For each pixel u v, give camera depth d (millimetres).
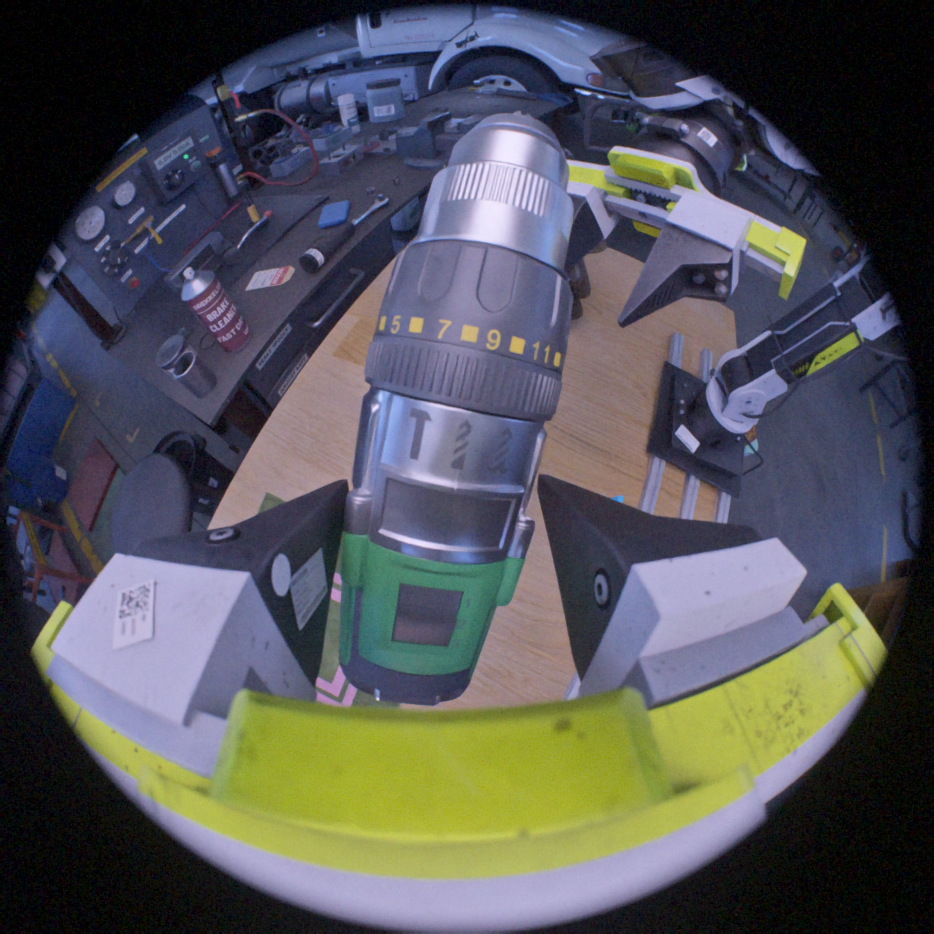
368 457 93
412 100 2101
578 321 589
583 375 550
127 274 549
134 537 569
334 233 599
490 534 89
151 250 583
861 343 180
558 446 509
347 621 109
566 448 508
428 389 79
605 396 537
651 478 470
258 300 591
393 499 85
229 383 524
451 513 84
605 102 128
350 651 110
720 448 459
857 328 171
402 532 86
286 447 514
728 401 407
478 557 89
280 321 566
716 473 464
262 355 579
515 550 96
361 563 93
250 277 621
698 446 463
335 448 512
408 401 82
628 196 153
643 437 513
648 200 144
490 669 410
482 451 84
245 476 500
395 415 84
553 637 422
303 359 702
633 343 575
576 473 495
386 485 84
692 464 469
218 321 467
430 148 714
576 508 78
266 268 627
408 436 84
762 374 314
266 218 619
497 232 74
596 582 63
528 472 98
